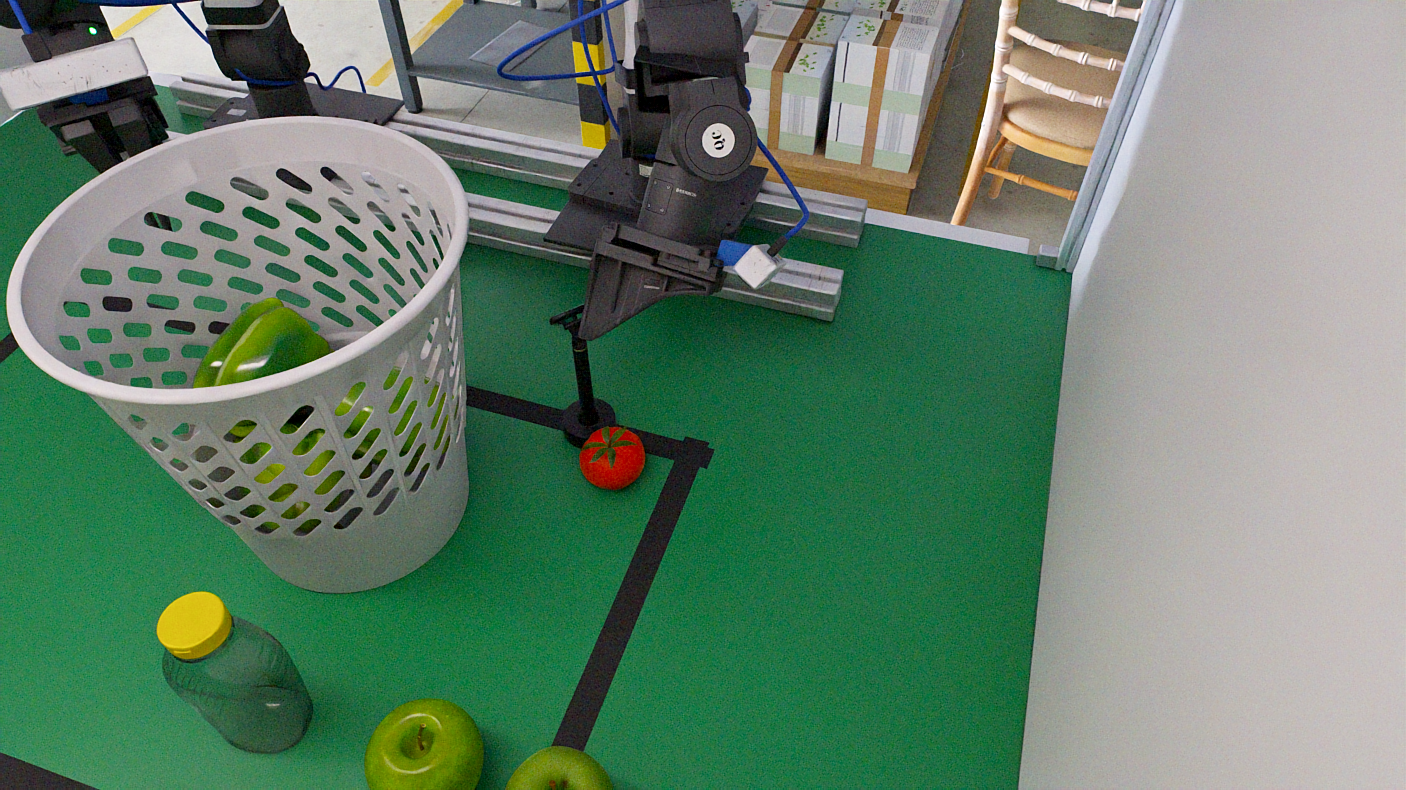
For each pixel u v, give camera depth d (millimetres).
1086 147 1952
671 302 1038
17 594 806
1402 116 334
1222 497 420
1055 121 1973
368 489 691
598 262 790
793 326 1012
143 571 820
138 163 703
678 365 976
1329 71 416
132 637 779
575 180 1090
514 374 969
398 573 805
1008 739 719
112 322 703
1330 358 344
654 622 785
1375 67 367
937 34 2317
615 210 1068
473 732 667
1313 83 432
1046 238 2487
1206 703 382
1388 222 325
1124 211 835
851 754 713
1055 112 1987
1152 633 472
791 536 839
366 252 804
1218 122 585
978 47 3130
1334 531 310
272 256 798
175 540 840
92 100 713
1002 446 904
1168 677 433
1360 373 318
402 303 1039
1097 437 717
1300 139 432
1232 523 401
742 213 1048
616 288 789
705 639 775
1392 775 246
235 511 684
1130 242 773
